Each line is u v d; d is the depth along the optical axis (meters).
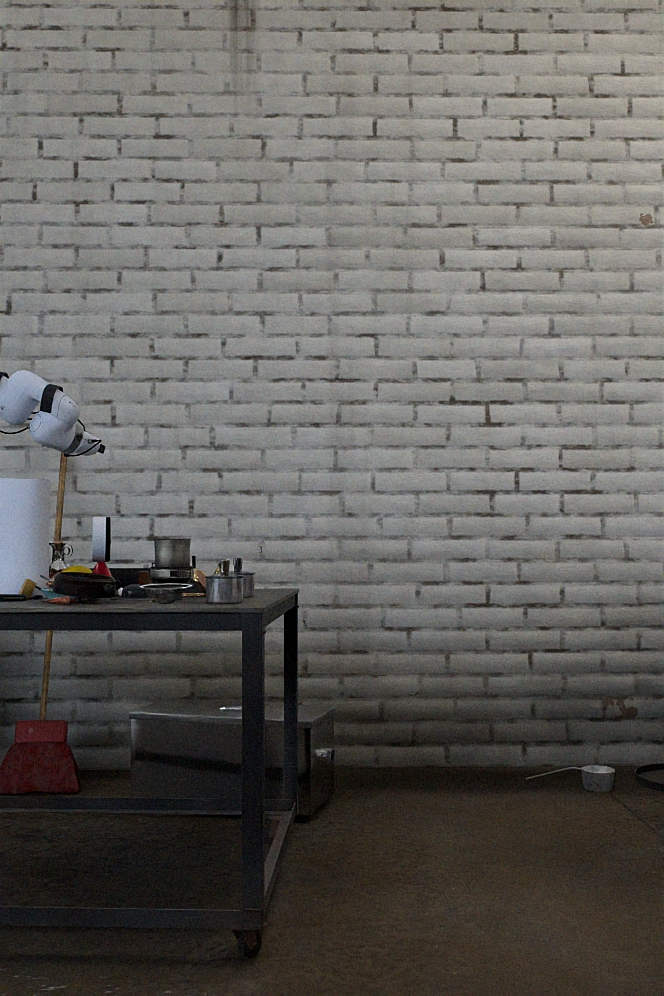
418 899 2.171
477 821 2.782
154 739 2.897
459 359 3.543
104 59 3.571
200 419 3.506
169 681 3.454
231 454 3.503
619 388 3.544
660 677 3.492
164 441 3.499
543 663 3.485
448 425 3.530
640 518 3.522
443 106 3.589
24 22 3.573
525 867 2.384
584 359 3.553
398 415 3.522
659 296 3.565
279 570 3.482
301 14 3.596
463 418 3.526
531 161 3.589
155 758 2.893
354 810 2.902
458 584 3.499
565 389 3.542
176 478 3.493
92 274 3.528
